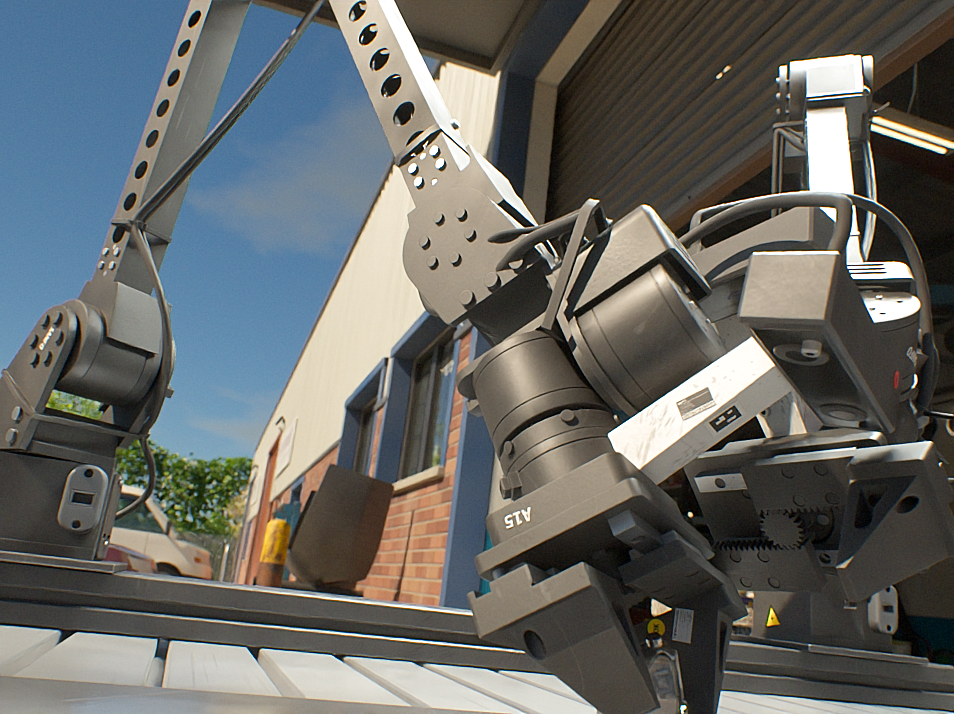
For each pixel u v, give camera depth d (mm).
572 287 356
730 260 395
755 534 423
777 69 2623
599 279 349
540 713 414
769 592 815
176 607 570
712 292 404
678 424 323
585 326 346
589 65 4343
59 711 271
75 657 413
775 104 2562
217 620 571
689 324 326
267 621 587
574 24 4057
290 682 420
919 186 7011
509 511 318
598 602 267
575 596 269
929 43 1991
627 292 340
